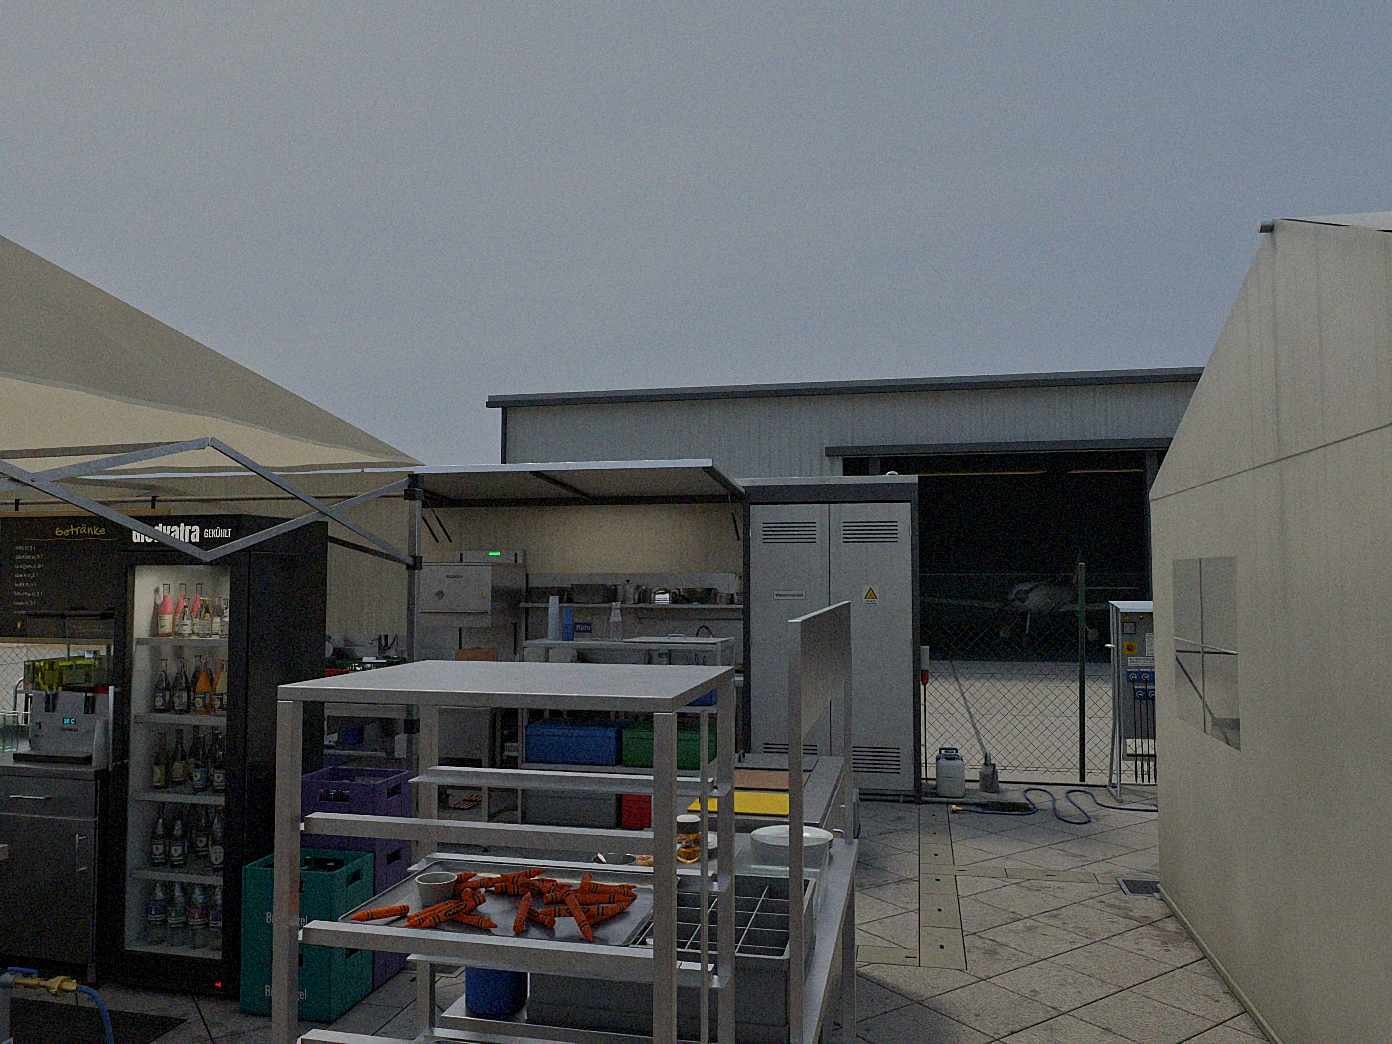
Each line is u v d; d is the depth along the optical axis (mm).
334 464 4924
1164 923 4935
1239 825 3941
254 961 3903
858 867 5922
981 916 5058
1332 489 3045
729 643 6449
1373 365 2753
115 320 3855
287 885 1374
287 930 1370
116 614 4193
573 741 6362
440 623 8468
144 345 3772
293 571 4421
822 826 3385
